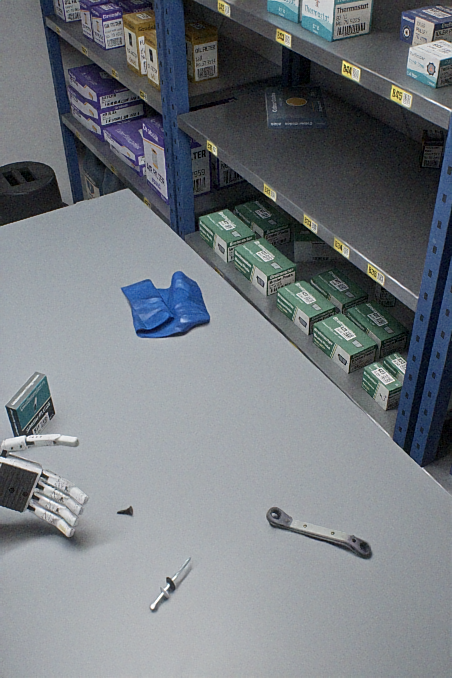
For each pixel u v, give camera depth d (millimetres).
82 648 1046
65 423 1382
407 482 1259
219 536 1185
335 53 1332
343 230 1547
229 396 1427
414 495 1238
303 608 1086
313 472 1281
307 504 1229
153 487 1263
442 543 1165
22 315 1634
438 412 1454
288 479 1270
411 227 1551
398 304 1971
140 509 1229
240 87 2175
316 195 1661
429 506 1220
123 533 1193
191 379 1466
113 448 1332
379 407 1683
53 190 2819
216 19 2526
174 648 1043
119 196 2028
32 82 2900
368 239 1519
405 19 1349
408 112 1860
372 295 2004
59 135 3082
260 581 1122
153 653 1038
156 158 2343
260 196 2449
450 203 1204
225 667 1021
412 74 1229
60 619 1080
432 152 1720
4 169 2869
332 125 1940
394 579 1119
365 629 1059
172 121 2047
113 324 1603
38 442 1126
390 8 1530
